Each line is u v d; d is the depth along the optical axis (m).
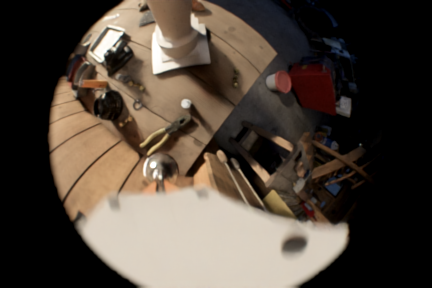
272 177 0.559
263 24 0.752
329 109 0.774
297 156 0.525
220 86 0.309
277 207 0.412
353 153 0.738
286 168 0.535
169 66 0.231
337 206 1.178
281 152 1.806
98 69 0.115
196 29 0.146
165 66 0.227
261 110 1.335
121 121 0.253
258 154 1.179
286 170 0.546
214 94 0.315
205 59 0.249
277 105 1.372
